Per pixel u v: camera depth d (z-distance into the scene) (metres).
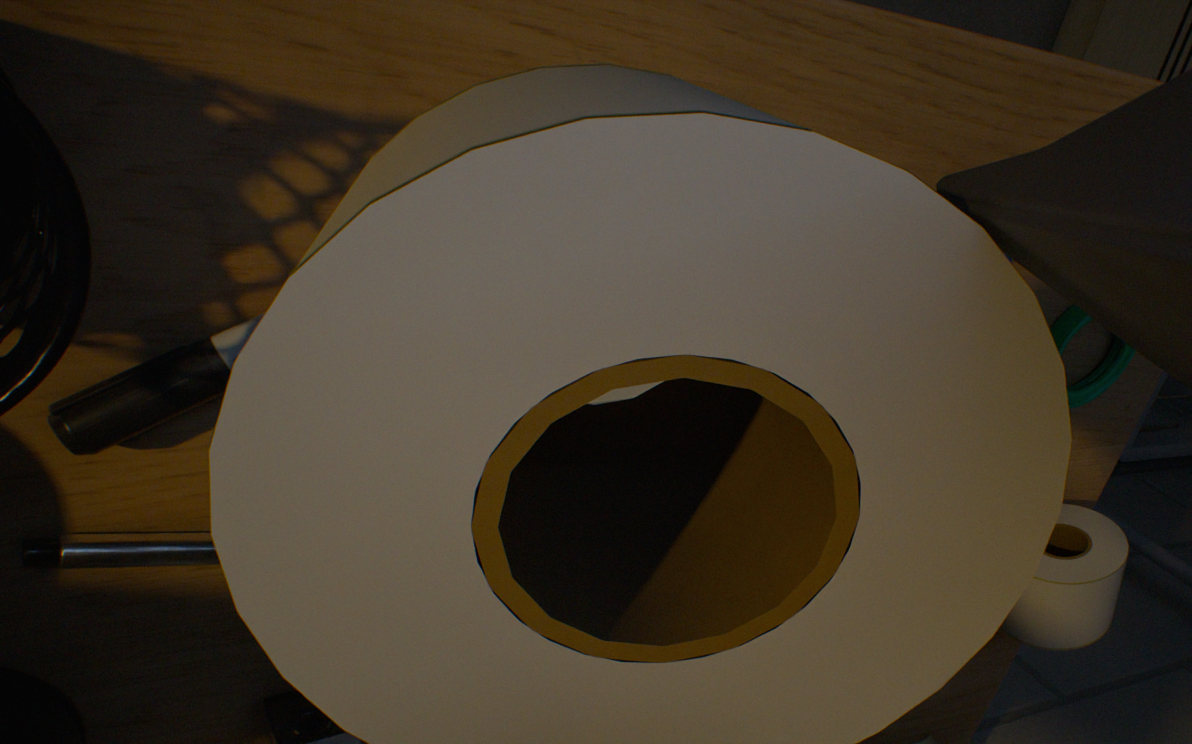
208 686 0.367
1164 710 1.038
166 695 0.360
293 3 0.259
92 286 0.273
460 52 0.288
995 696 0.996
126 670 0.346
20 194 0.236
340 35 0.269
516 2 0.287
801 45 0.342
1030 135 0.419
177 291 0.285
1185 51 1.369
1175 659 1.135
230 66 0.260
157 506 0.318
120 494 0.310
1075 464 0.583
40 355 0.197
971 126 0.400
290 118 0.275
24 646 0.321
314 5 0.262
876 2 1.365
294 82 0.270
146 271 0.278
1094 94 0.424
